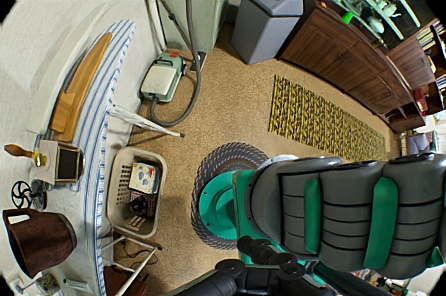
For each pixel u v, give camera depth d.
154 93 0.988
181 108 1.179
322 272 0.223
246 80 1.290
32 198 0.179
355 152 1.365
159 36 1.024
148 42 0.908
